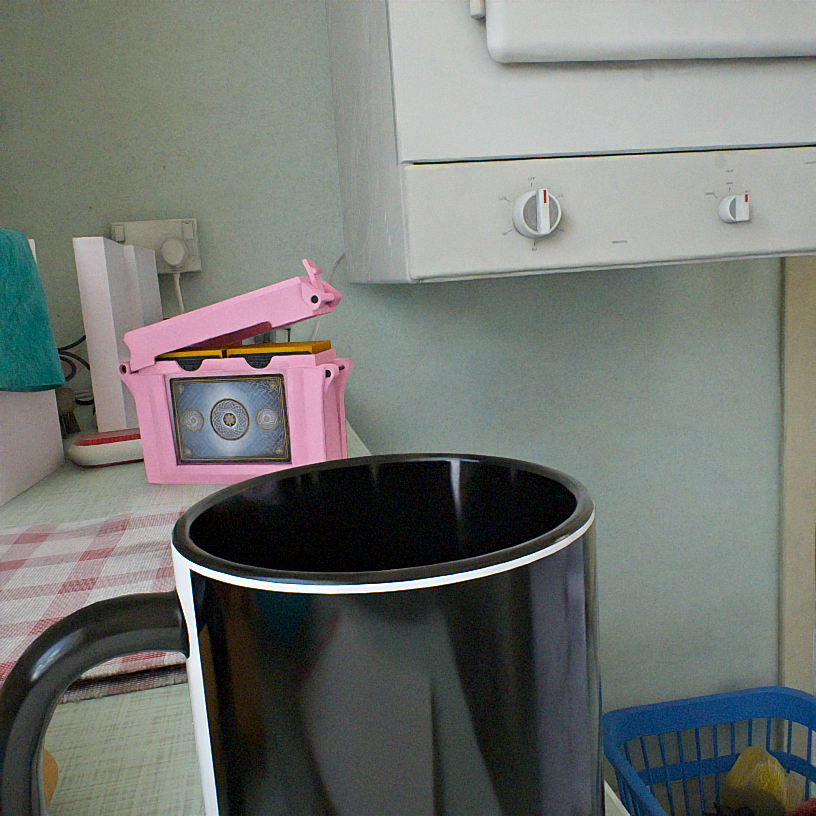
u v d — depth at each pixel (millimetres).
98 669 284
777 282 1346
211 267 1166
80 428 851
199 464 573
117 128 1115
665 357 1327
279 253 1182
